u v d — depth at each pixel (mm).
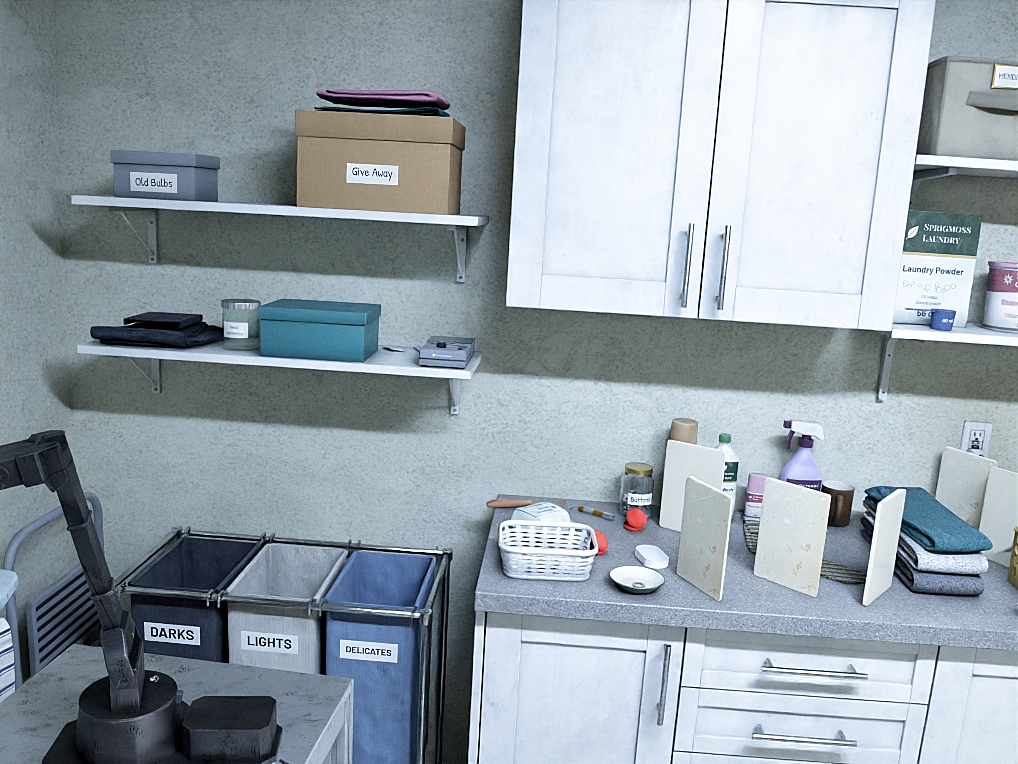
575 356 2157
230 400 2234
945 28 1955
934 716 1692
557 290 1817
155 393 2242
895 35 1678
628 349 2146
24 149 1990
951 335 1837
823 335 2110
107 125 2112
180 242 2159
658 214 1781
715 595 1675
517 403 2190
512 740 1756
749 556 1903
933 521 1829
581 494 2228
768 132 1736
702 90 1720
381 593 2236
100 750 1103
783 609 1650
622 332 2138
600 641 1701
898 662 1682
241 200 2129
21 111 1967
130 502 2307
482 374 2180
